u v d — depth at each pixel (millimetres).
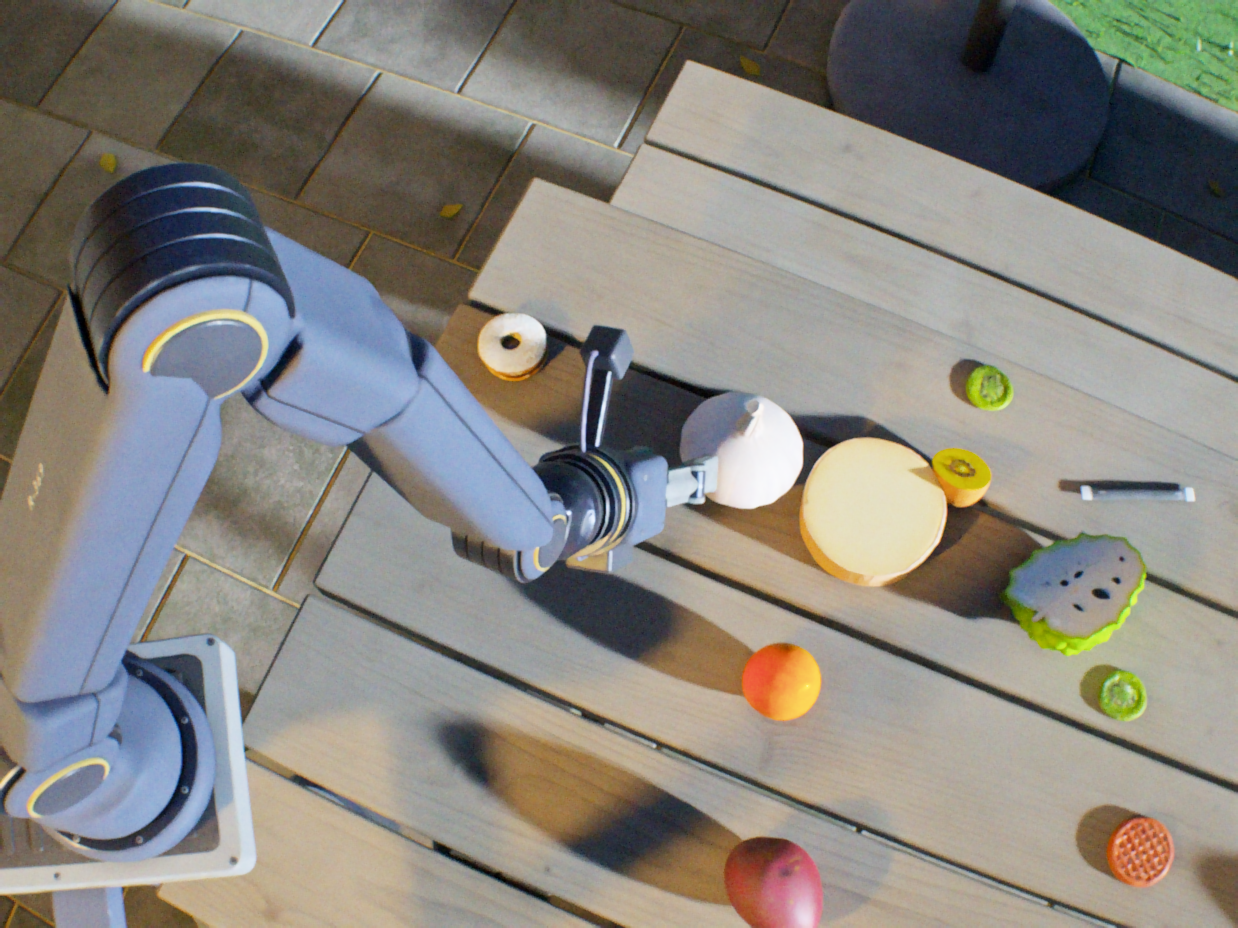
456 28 2181
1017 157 1997
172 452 445
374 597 1054
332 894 968
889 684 1026
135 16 2213
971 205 1532
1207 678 1023
